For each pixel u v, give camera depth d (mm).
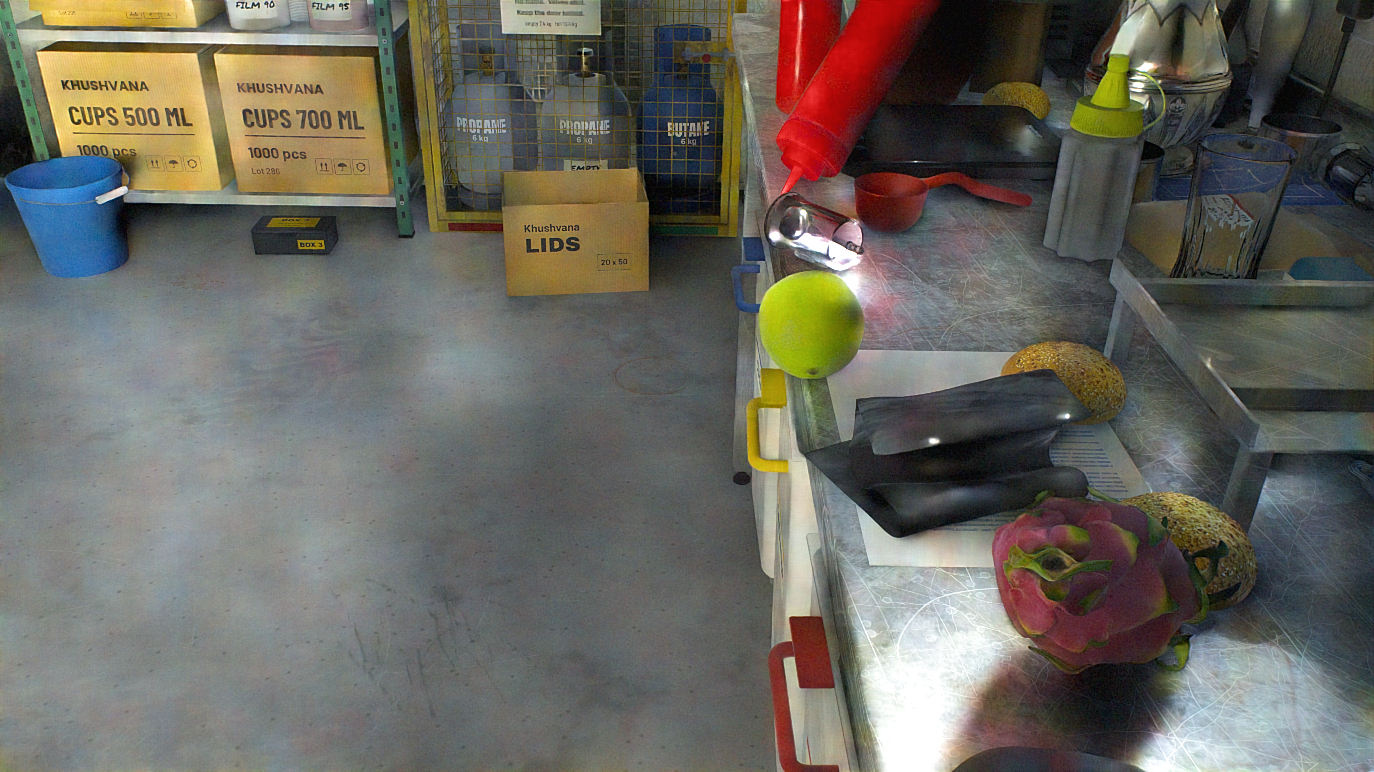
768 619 1833
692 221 3251
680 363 2592
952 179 991
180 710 1640
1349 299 710
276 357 2585
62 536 1992
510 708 1654
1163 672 513
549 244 2838
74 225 2869
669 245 3208
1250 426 562
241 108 3067
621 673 1720
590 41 3016
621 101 3093
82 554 1949
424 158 3159
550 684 1697
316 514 2062
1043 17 1324
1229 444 685
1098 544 460
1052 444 680
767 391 1274
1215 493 639
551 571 1930
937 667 513
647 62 3431
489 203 3323
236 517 2050
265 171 3152
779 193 1060
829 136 1022
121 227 2983
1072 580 453
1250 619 546
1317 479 653
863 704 497
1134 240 962
